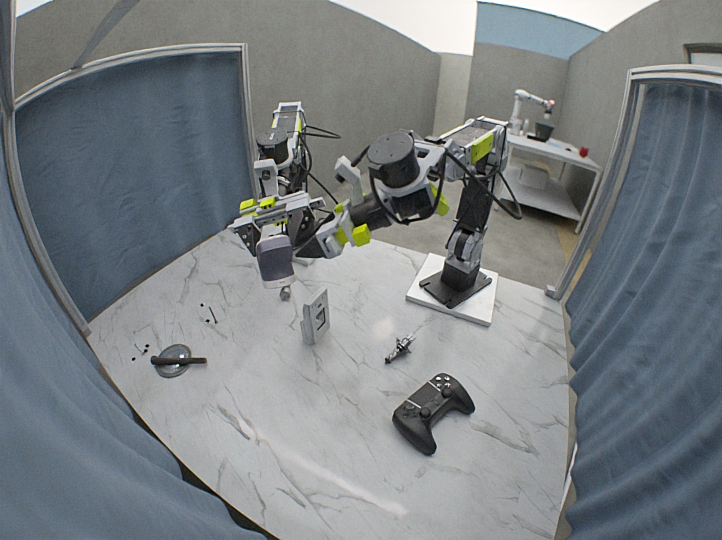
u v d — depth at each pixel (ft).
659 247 1.141
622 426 0.993
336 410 1.662
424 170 1.184
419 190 1.270
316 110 8.830
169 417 1.461
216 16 4.223
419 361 1.997
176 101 2.275
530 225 9.989
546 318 2.369
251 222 1.610
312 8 6.529
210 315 2.248
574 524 0.918
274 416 1.591
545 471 1.275
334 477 1.315
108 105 1.625
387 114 14.020
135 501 0.358
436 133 23.593
